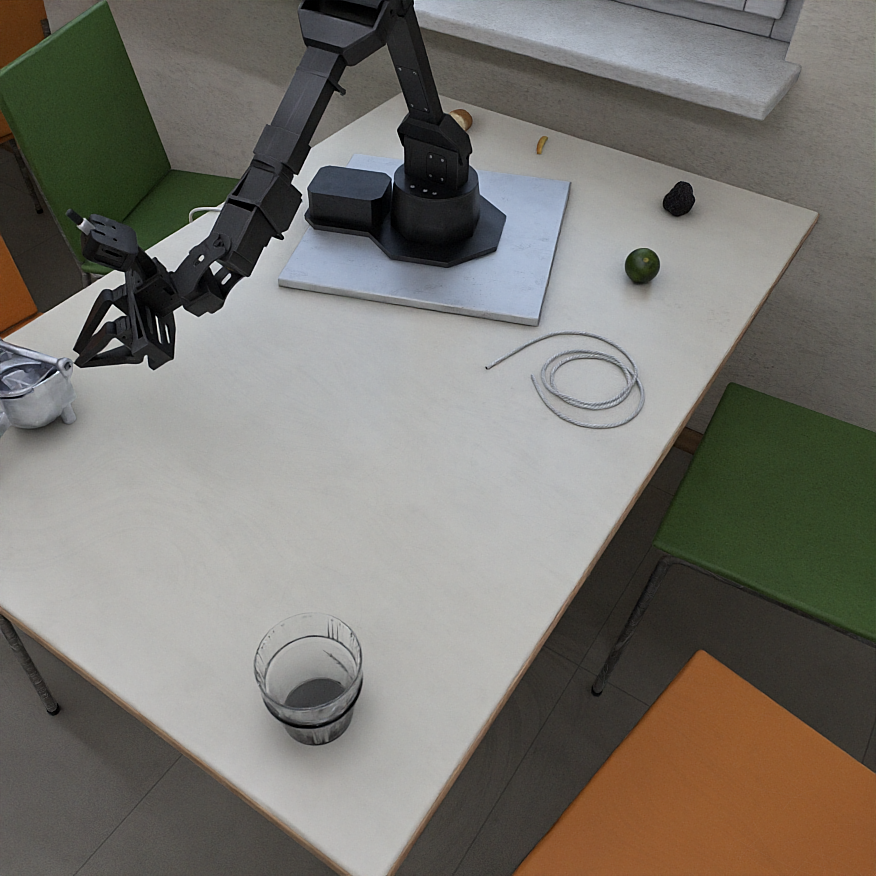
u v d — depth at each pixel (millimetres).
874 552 1223
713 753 1013
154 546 872
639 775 993
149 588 837
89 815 1396
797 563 1208
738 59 1360
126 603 825
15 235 2571
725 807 969
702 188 1388
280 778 709
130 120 1789
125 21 2193
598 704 1545
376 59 1814
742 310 1163
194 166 2399
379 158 1412
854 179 1410
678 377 1065
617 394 1042
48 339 1098
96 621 810
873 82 1307
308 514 904
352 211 1239
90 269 1683
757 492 1299
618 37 1415
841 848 940
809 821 960
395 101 1593
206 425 994
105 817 1394
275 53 1967
